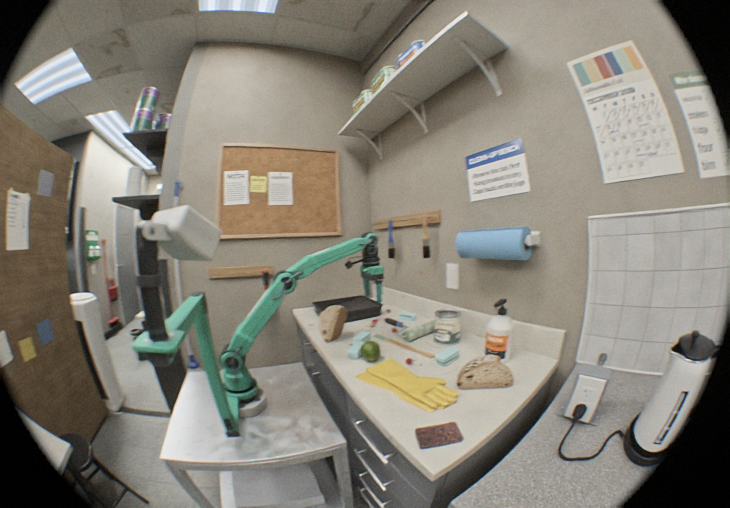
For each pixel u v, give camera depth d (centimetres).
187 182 116.6
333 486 65.2
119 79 108.5
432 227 111.8
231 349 63.3
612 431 12.9
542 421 28.6
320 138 154.9
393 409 46.8
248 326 66.5
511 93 65.2
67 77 56.5
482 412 39.2
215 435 46.4
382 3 107.0
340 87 163.3
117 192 248.6
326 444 50.5
